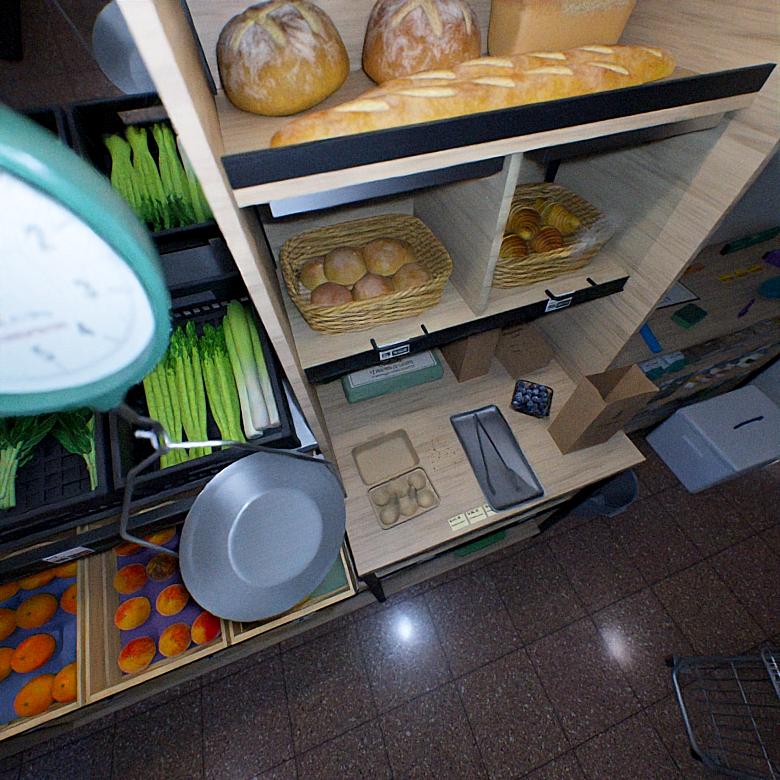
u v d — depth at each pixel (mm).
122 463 603
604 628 1445
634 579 1544
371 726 1293
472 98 409
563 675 1362
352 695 1345
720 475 1584
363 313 653
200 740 1284
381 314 676
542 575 1562
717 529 1654
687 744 1243
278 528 634
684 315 1205
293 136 380
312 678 1377
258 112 489
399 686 1356
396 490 887
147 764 1251
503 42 583
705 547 1610
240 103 490
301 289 777
